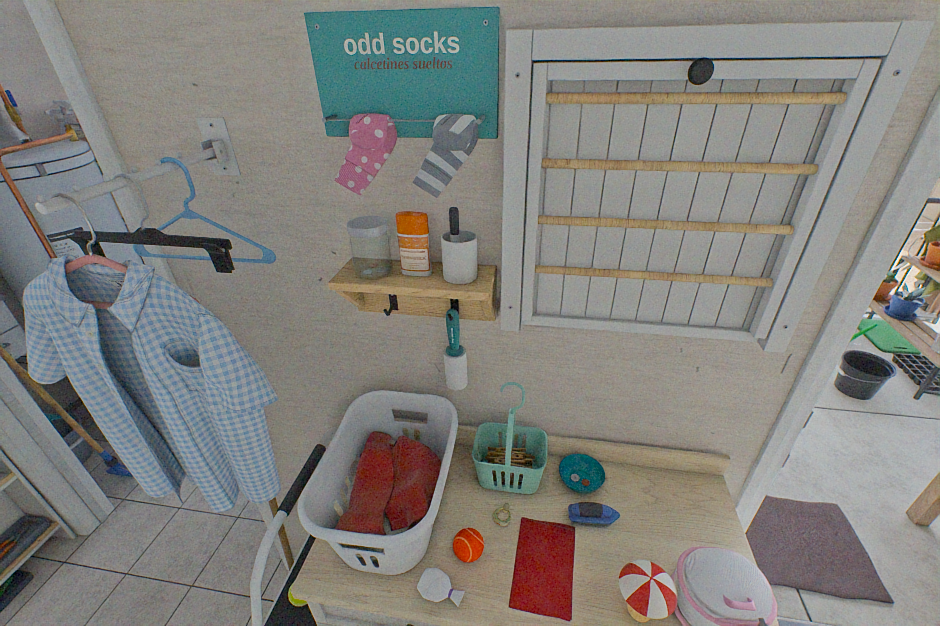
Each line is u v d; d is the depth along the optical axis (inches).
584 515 38.04
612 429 43.36
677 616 32.09
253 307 42.61
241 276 40.83
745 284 31.60
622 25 26.07
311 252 38.15
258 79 31.16
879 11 23.88
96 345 26.86
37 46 87.15
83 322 26.45
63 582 69.56
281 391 48.46
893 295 110.63
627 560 36.06
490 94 28.71
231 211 37.29
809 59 24.04
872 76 23.92
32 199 70.09
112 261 25.30
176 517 78.81
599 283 34.87
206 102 32.65
